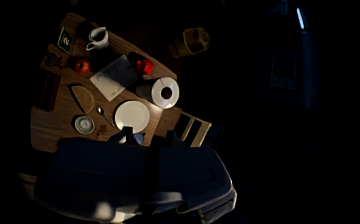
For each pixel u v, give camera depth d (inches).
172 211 83.68
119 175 2.35
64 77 8.46
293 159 32.62
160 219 68.99
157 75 19.56
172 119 40.98
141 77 17.49
